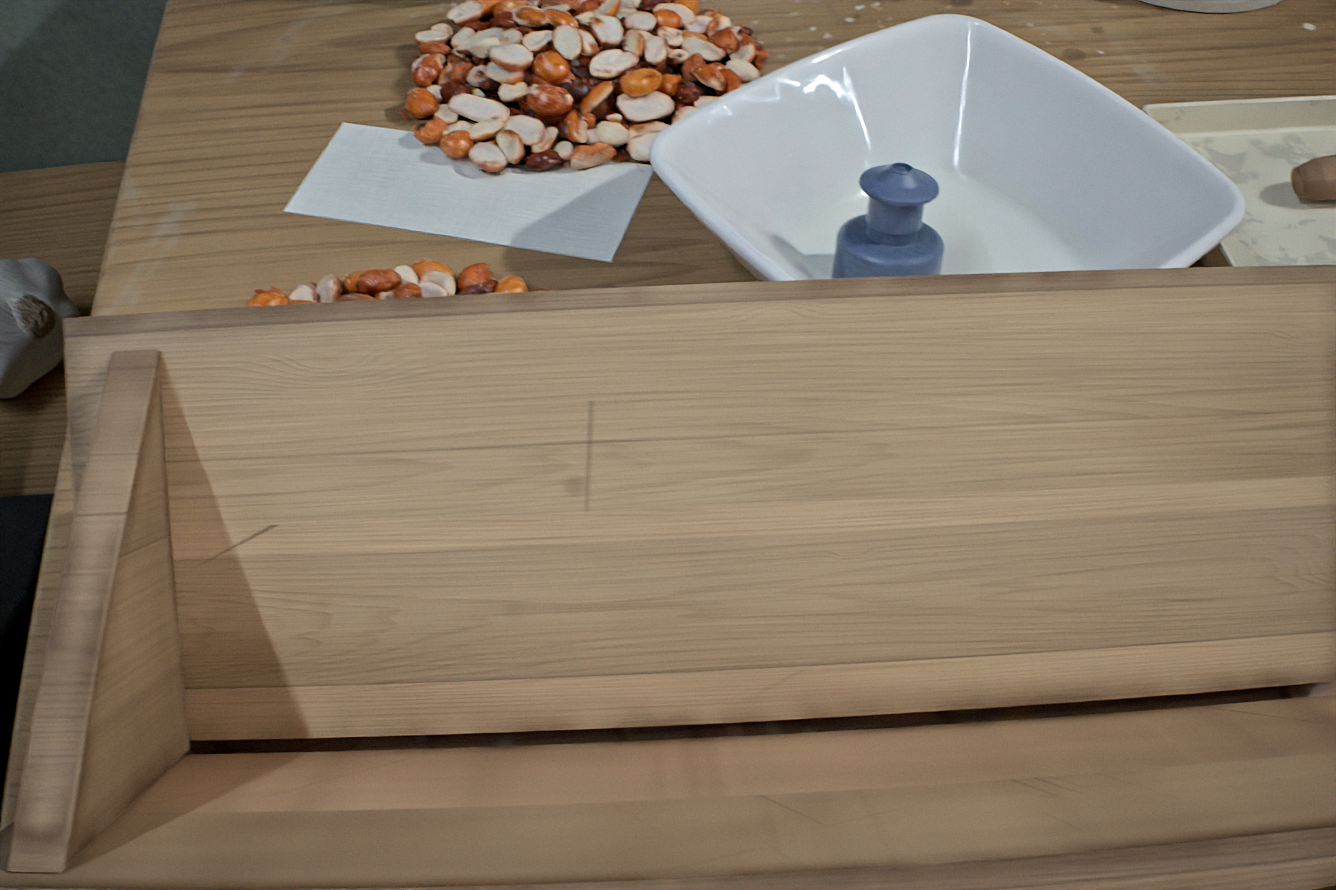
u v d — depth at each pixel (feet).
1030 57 1.754
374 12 2.091
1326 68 1.986
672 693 1.311
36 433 2.418
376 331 1.291
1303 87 1.957
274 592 1.303
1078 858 0.960
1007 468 1.302
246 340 1.291
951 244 1.731
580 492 1.300
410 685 1.309
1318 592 1.311
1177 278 1.294
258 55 2.037
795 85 1.735
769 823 1.062
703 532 1.303
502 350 1.293
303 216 1.824
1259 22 2.052
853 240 1.622
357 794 1.170
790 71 1.732
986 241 1.733
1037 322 1.295
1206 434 1.302
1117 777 1.117
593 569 1.304
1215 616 1.311
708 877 0.959
